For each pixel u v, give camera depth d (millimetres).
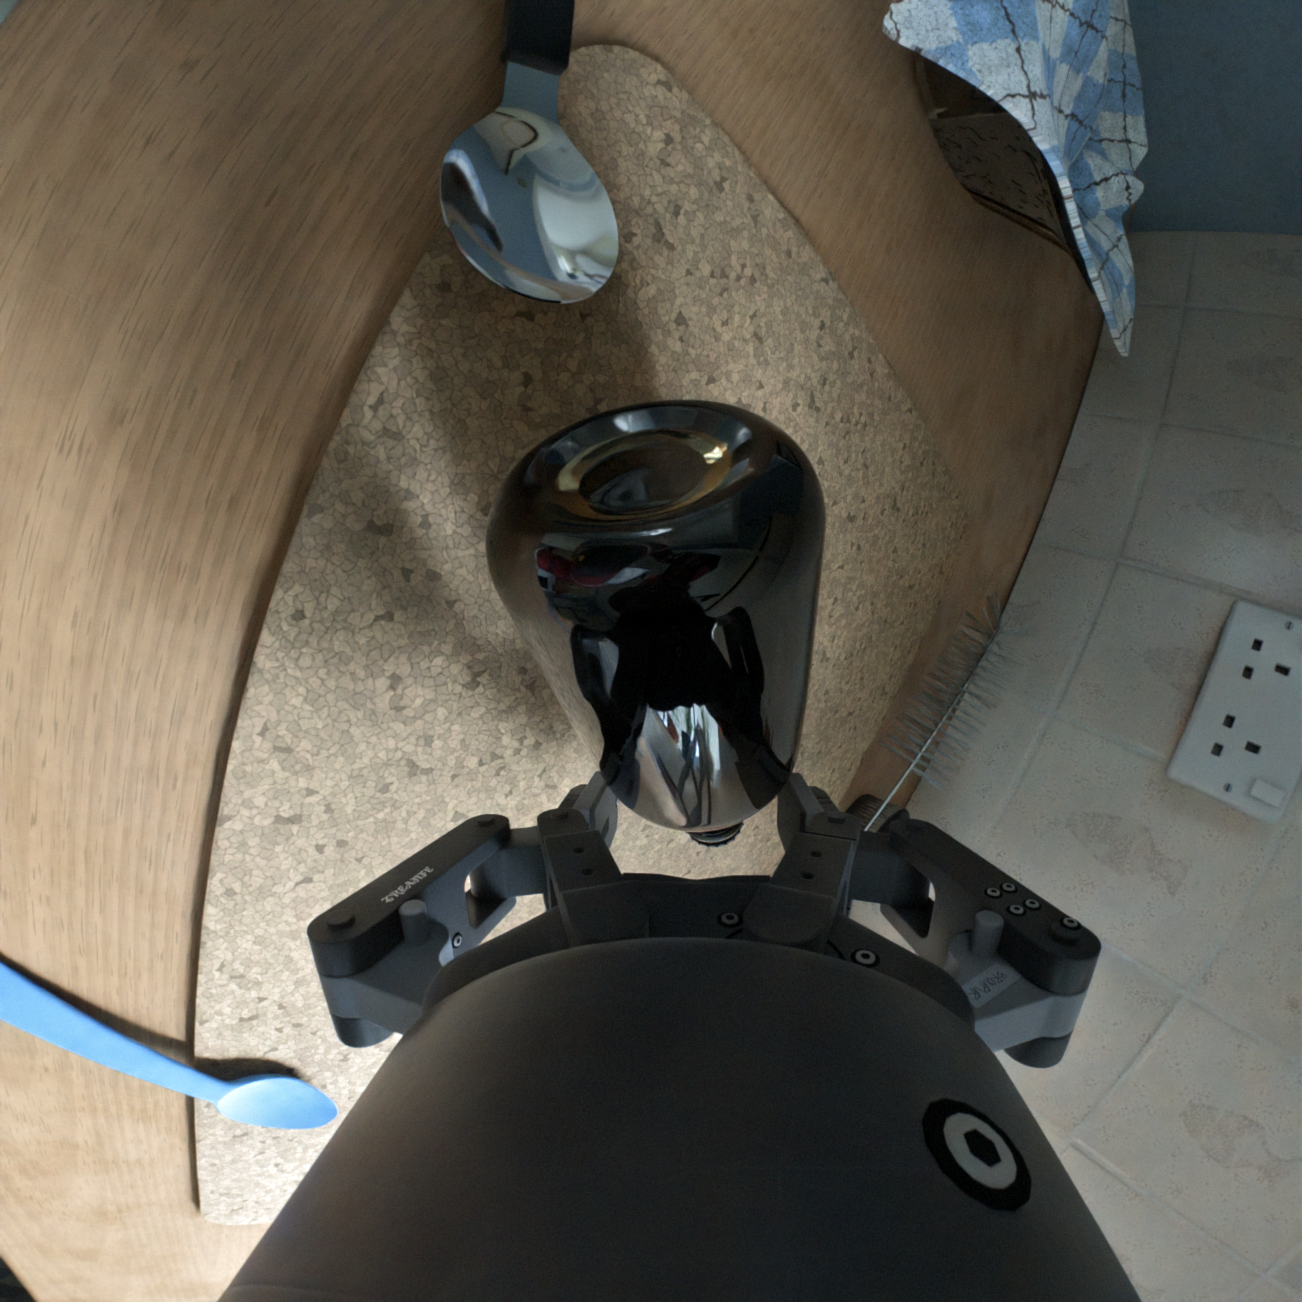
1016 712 395
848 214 164
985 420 285
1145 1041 254
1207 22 140
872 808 350
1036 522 411
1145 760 314
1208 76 177
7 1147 82
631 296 128
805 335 169
